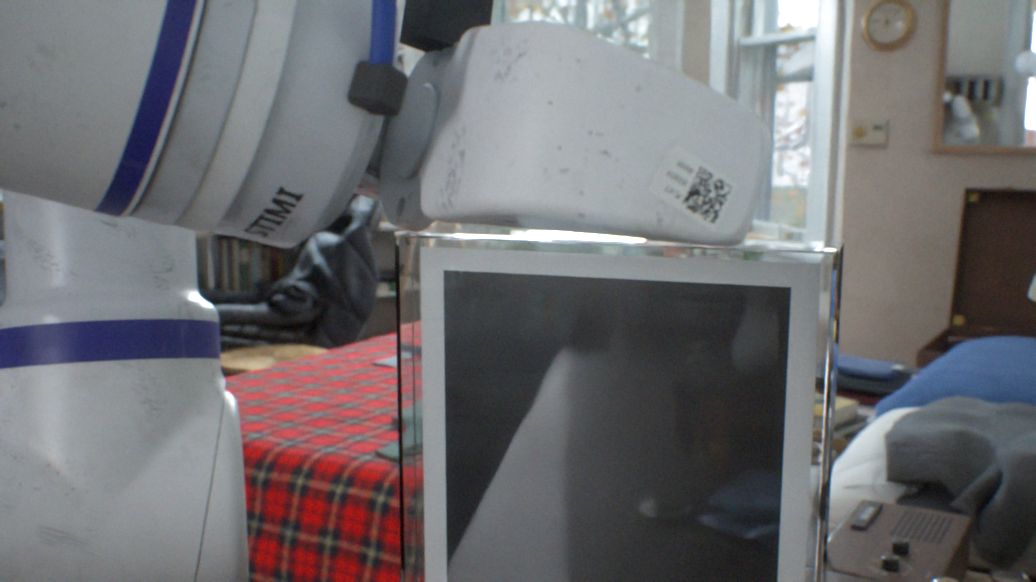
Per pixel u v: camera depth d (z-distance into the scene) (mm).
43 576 719
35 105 269
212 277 4931
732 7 4472
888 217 3642
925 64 3510
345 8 299
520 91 283
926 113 3531
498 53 296
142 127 279
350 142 302
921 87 3527
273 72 287
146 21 270
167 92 276
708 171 289
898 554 1168
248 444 2073
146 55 271
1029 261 3099
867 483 1540
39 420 727
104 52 268
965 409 1797
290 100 292
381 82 291
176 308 763
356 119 300
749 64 4532
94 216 749
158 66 273
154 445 742
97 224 749
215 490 744
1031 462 1400
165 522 733
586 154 278
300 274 4549
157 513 732
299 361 2767
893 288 3669
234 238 5037
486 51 303
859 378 2443
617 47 279
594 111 278
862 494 1513
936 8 3468
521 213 281
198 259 5314
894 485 1501
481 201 287
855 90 3634
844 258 3737
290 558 1948
